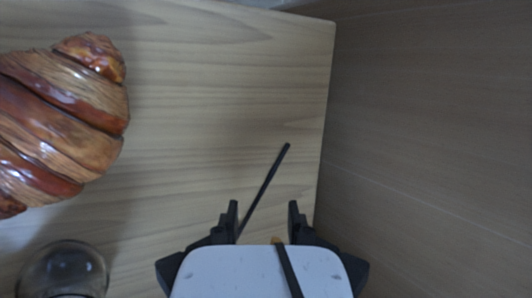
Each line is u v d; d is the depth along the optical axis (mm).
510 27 234
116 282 274
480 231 265
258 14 278
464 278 279
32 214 227
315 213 468
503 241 248
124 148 250
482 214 263
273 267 175
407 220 331
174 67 253
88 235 252
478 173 265
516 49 232
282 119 319
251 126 303
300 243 213
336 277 172
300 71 315
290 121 325
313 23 309
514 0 232
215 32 263
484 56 253
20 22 196
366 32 362
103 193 251
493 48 246
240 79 285
